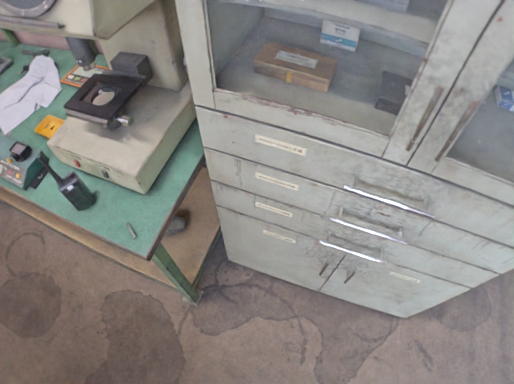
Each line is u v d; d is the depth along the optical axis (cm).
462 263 77.7
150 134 81.5
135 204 83.2
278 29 44.8
